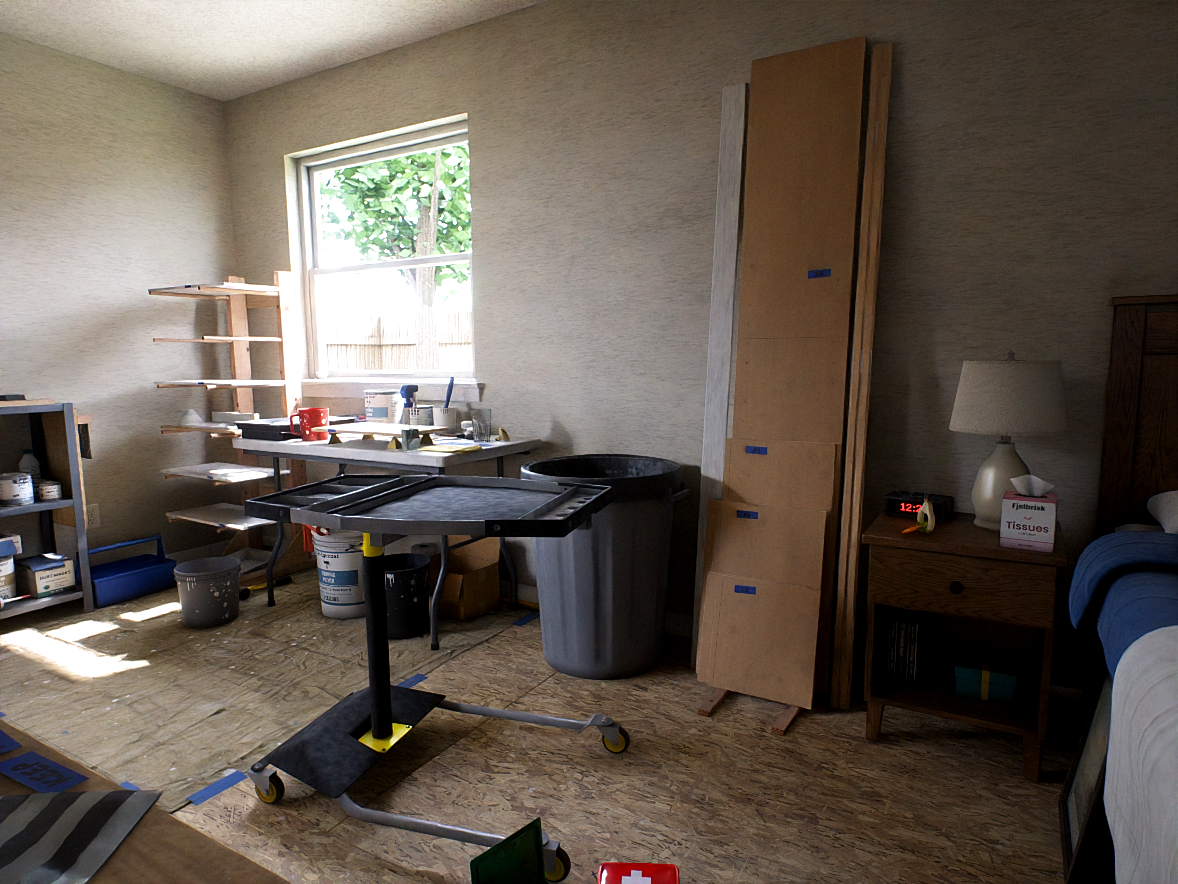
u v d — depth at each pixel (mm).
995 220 2100
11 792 472
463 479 2005
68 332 3257
